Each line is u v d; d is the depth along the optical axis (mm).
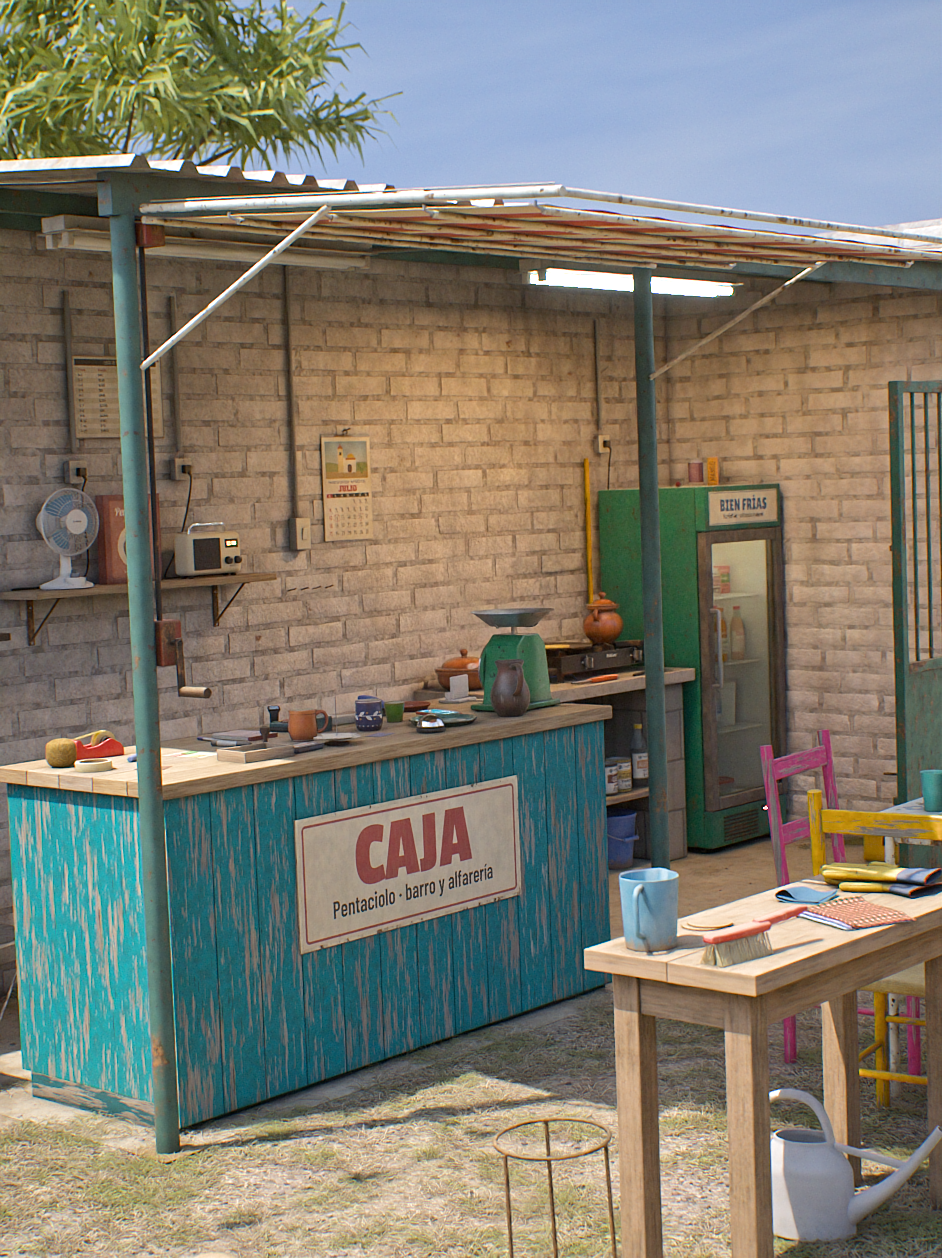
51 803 5443
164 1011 5027
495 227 4814
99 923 5349
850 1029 4606
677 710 8657
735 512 8784
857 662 8895
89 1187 4852
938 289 7864
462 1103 5397
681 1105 5308
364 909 5678
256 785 5373
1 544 6690
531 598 8729
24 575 6759
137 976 5264
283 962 5459
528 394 8681
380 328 8005
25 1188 4844
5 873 6726
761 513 8934
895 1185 4277
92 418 6944
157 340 7167
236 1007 5336
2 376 6679
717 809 8726
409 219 4677
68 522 6643
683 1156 4911
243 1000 5354
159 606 5017
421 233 5201
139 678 4966
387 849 5743
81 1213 4678
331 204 4469
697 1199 4617
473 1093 5481
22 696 6763
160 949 5015
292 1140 5144
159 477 7187
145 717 4972
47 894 5486
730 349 9195
